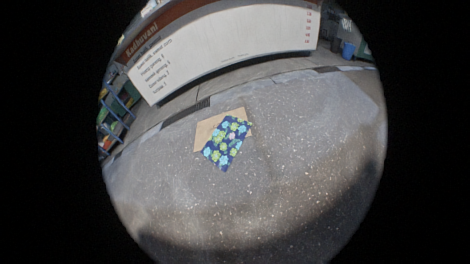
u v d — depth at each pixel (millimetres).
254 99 647
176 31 509
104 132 785
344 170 270
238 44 769
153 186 408
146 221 274
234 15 562
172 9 362
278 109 553
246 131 505
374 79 551
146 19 259
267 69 894
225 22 592
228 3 473
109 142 763
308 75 728
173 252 199
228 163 426
